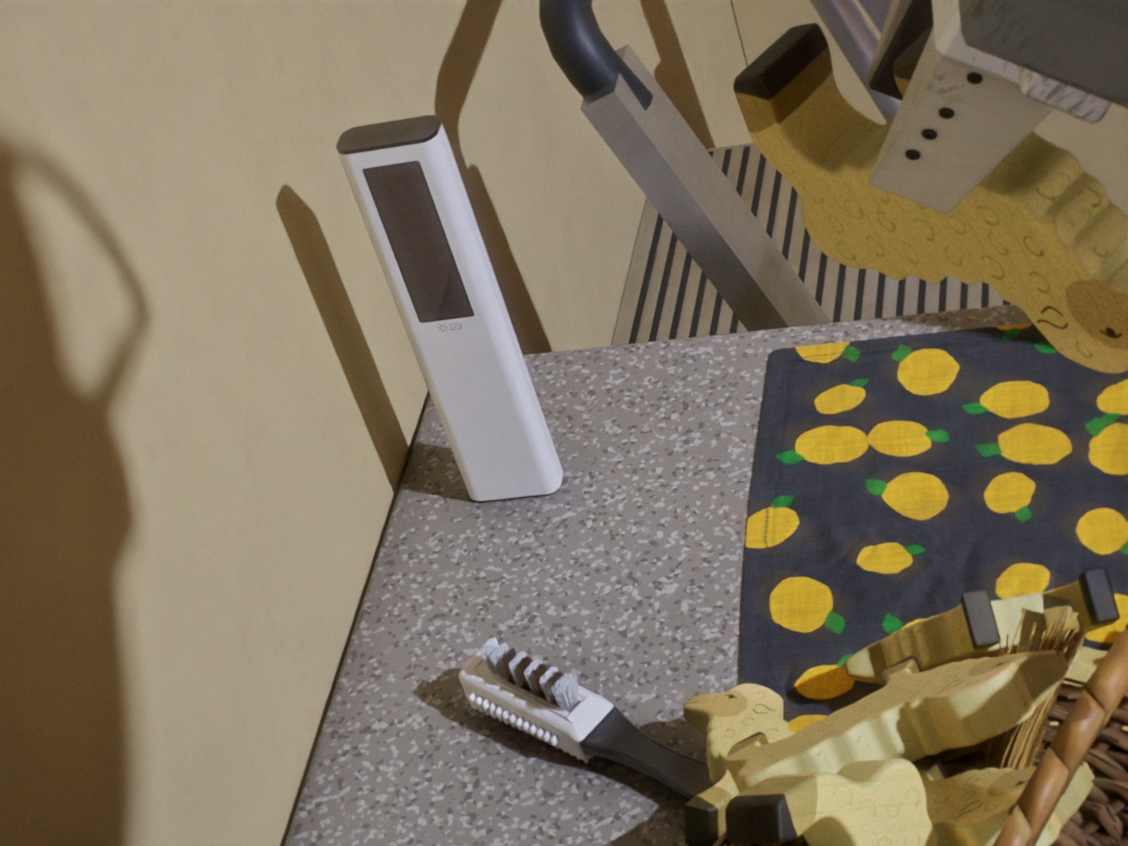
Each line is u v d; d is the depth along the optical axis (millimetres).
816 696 781
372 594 887
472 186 1075
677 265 1326
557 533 886
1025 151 382
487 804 783
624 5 1389
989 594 797
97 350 704
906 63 368
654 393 940
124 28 740
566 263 1215
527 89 1175
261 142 841
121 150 731
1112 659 482
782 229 1326
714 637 819
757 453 891
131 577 712
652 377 948
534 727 788
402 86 994
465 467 901
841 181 408
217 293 793
